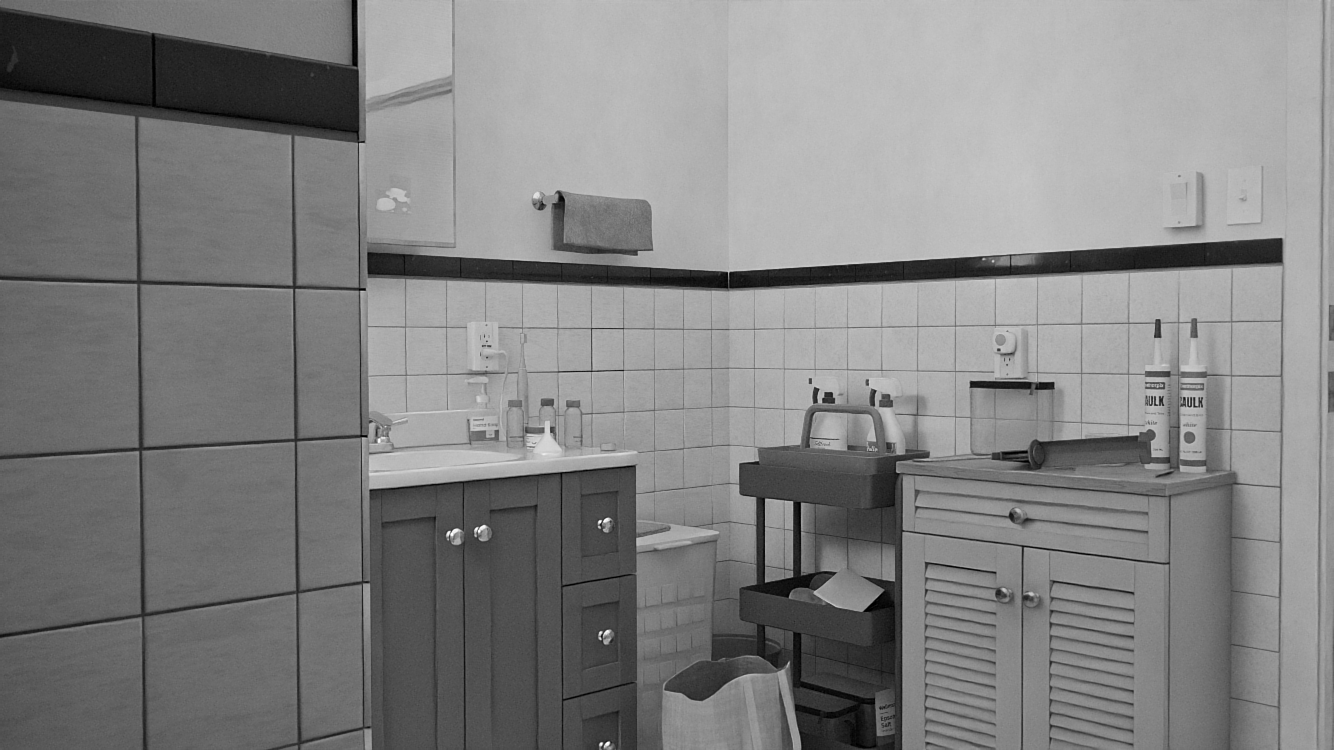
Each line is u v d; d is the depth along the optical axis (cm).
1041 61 287.7
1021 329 288.4
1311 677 246.4
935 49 308.4
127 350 82.5
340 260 93.0
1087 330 280.0
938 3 307.6
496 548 249.3
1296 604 248.2
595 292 325.5
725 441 359.6
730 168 359.3
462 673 243.2
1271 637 252.4
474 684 245.2
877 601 316.4
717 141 356.7
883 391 302.9
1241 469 256.1
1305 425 246.3
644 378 337.7
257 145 88.4
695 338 350.8
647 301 338.1
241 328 87.8
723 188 358.6
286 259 90.1
